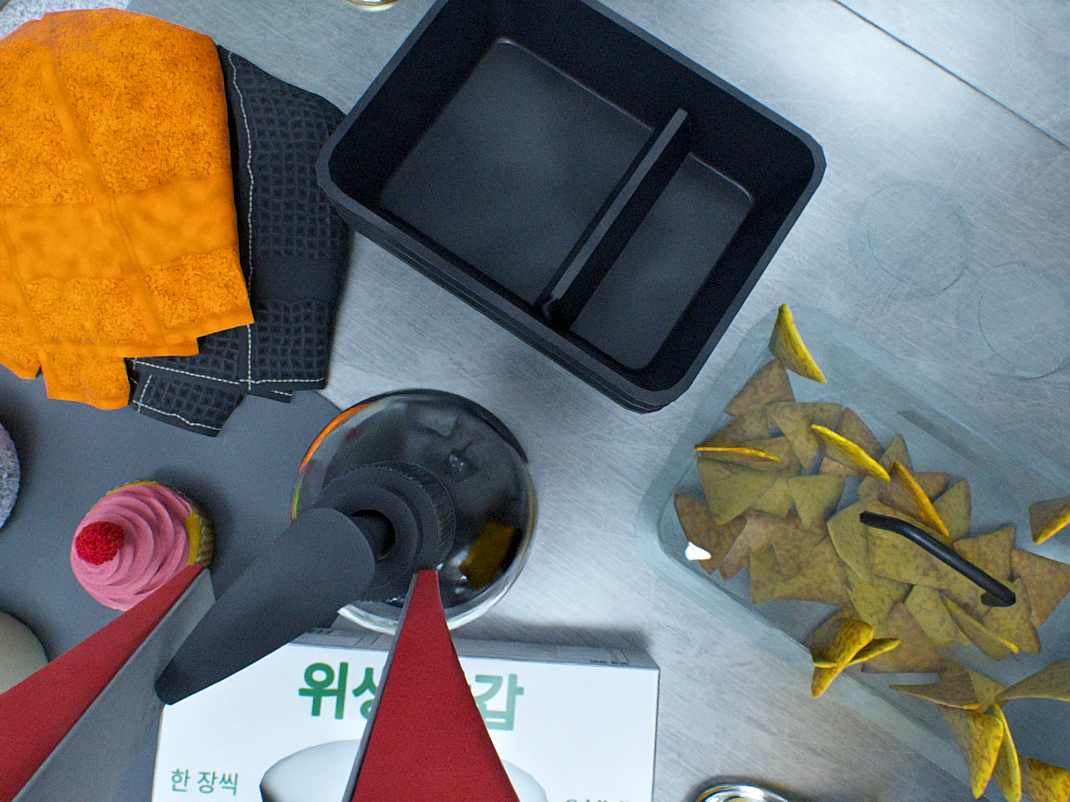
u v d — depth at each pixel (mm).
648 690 353
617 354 377
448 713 111
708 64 442
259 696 345
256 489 397
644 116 391
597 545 402
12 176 346
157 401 389
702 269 384
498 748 346
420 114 380
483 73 395
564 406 411
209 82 360
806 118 439
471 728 108
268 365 393
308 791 347
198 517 368
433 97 382
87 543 314
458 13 365
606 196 388
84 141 341
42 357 386
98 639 125
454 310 417
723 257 384
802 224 430
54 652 383
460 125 391
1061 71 400
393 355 412
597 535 402
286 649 348
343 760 351
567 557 400
